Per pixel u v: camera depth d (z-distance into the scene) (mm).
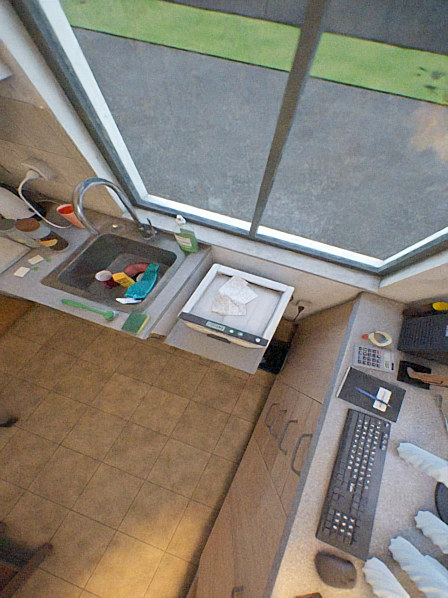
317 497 558
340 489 557
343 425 631
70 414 1357
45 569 1071
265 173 527
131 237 881
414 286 693
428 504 562
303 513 543
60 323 1600
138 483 1230
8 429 1308
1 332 1527
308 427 752
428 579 438
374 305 804
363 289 779
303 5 4250
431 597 418
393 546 517
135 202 858
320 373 874
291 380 1116
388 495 566
